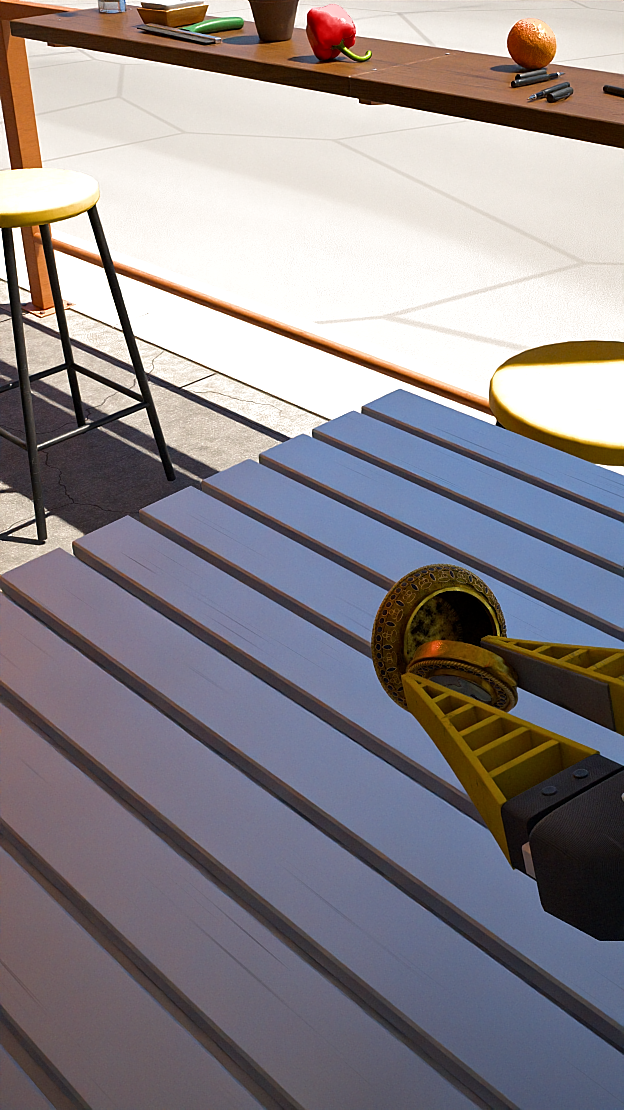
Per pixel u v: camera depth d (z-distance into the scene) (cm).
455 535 76.0
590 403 141.2
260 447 282.3
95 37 236.4
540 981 47.7
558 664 41.1
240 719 61.0
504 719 38.2
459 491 80.9
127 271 319.9
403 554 74.2
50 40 248.1
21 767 58.2
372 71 195.6
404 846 53.3
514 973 48.7
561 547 75.5
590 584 70.9
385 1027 46.6
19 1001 46.6
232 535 76.5
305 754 58.6
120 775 57.6
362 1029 45.2
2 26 316.2
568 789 32.8
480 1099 43.9
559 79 186.8
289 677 63.9
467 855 52.7
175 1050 44.6
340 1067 43.9
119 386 262.6
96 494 264.3
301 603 69.8
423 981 47.1
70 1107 43.9
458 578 46.9
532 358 153.0
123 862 52.8
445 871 52.0
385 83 187.1
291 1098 42.9
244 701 62.2
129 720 61.1
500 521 78.6
